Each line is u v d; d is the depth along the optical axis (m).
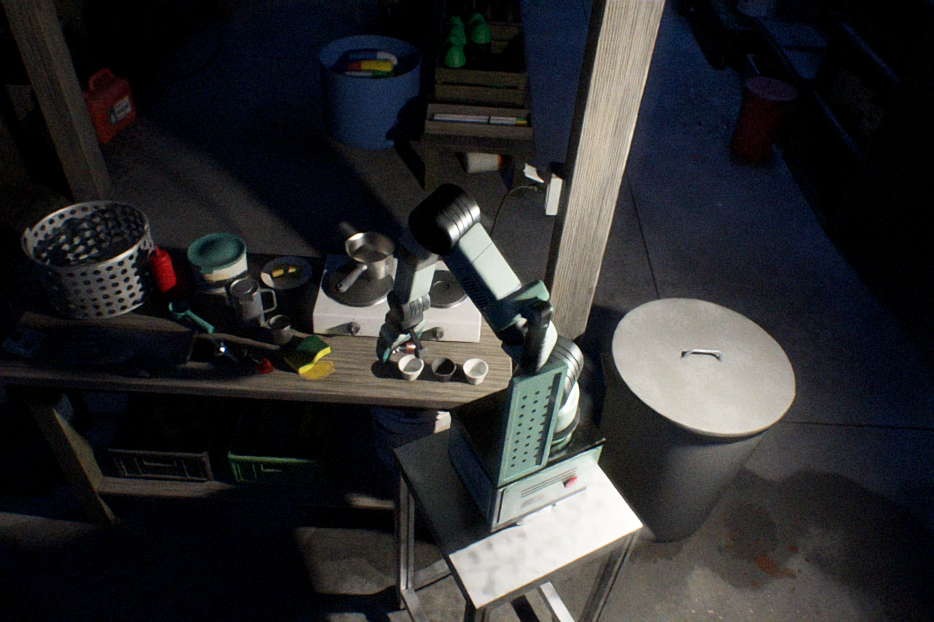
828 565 2.411
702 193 4.041
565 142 4.366
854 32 3.703
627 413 2.110
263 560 2.305
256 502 2.253
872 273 3.597
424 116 3.854
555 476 1.453
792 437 2.802
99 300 1.925
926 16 3.728
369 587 2.261
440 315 1.967
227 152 4.058
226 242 2.099
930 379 3.078
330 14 5.597
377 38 4.299
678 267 3.539
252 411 2.426
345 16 5.586
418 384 1.878
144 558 2.287
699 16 5.780
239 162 3.991
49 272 2.041
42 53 3.085
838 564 2.416
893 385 3.039
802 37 4.697
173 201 3.689
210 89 4.589
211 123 4.281
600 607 1.829
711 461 2.056
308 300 2.087
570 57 5.277
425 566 2.323
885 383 3.045
